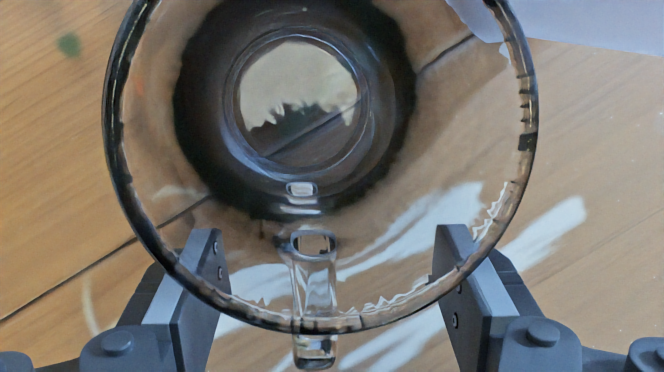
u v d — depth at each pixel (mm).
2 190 221
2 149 217
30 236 226
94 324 237
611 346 269
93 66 214
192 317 108
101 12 210
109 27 212
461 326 114
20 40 209
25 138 217
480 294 103
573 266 257
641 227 256
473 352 104
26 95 214
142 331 93
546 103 238
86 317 236
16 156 218
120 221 229
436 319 254
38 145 218
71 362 94
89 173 223
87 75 215
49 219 225
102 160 222
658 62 239
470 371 107
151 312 100
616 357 93
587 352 94
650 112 244
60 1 208
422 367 260
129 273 234
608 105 241
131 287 235
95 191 225
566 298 260
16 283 230
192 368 107
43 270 230
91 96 217
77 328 237
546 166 244
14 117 215
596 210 252
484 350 100
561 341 89
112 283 234
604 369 90
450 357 260
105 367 85
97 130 220
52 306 233
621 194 251
